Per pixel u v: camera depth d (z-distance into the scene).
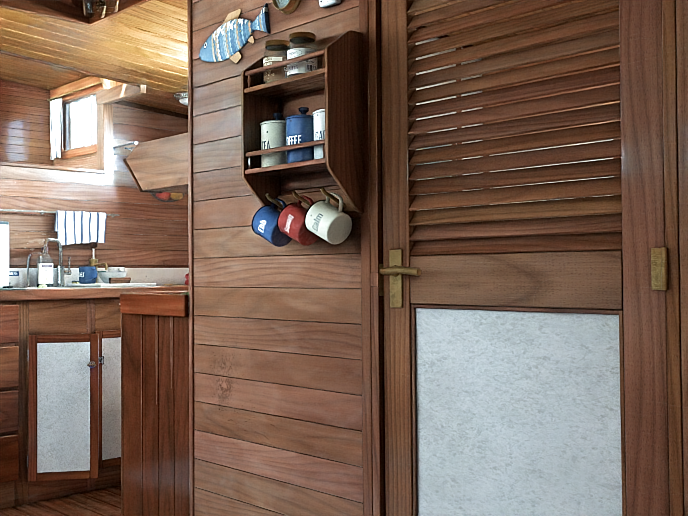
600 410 1.664
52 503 3.840
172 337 2.745
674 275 1.536
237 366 2.491
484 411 1.865
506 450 1.822
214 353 2.575
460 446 1.912
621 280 1.625
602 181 1.675
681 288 1.527
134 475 2.909
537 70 1.778
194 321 2.654
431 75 1.990
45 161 6.849
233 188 2.513
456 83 1.942
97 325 4.091
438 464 1.957
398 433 2.033
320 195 2.213
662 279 1.543
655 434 1.573
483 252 1.860
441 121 1.963
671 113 1.543
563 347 1.724
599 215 1.684
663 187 1.566
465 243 1.914
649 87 1.587
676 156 1.536
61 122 6.773
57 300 3.955
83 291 4.016
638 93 1.602
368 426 2.089
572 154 1.713
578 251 1.694
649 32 1.588
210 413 2.588
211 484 2.581
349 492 2.149
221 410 2.547
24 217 4.411
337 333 2.186
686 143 1.523
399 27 2.042
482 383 1.869
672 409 1.537
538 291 1.756
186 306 2.659
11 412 3.778
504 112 1.833
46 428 3.843
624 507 1.619
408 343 2.013
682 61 1.529
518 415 1.801
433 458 1.968
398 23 2.044
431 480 1.972
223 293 2.544
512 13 1.812
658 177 1.572
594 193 1.668
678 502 1.528
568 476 1.714
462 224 1.928
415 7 2.016
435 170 1.971
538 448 1.765
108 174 4.743
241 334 2.479
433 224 1.993
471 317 1.892
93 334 3.878
